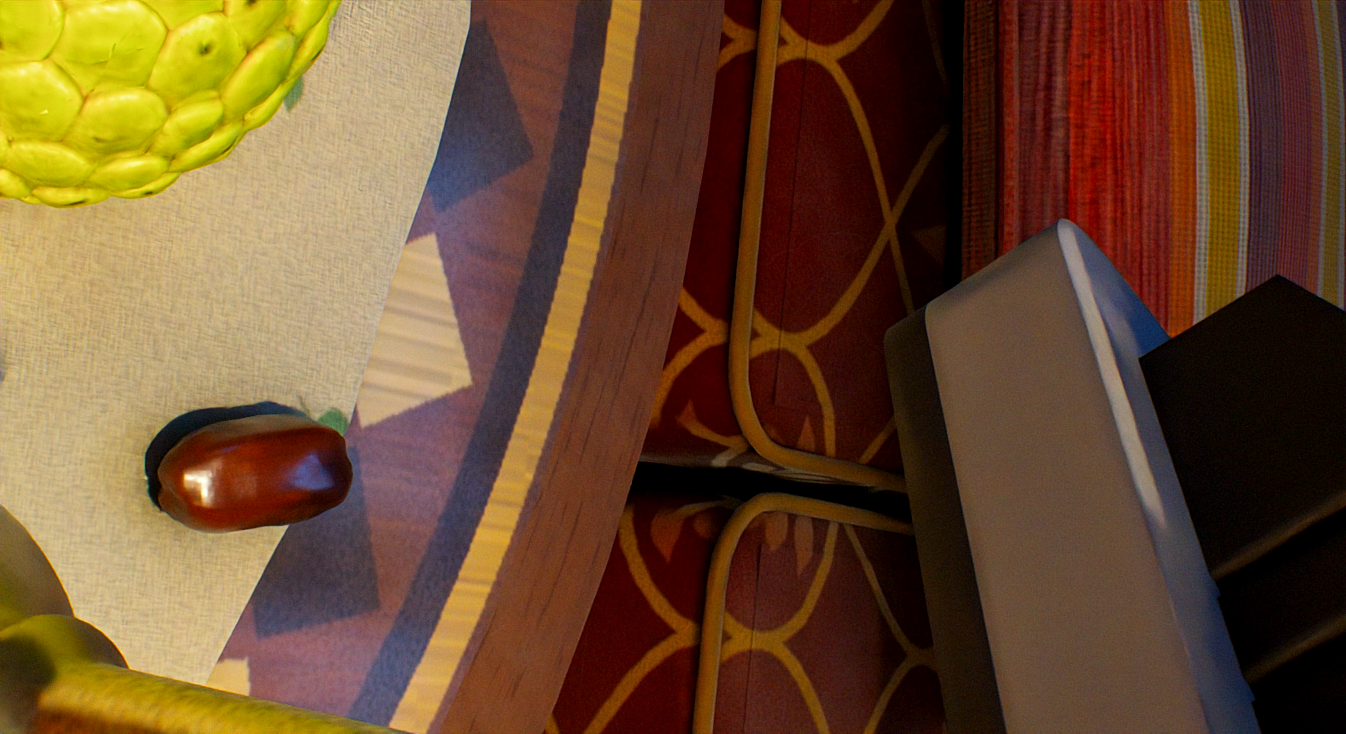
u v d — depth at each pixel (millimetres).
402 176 448
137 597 394
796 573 787
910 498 64
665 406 790
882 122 824
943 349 68
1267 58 818
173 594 401
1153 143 775
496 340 474
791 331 786
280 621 424
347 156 436
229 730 232
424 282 456
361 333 439
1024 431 63
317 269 429
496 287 474
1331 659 55
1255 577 59
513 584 479
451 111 462
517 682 481
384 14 443
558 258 490
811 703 788
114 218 389
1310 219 846
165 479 388
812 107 795
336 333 434
